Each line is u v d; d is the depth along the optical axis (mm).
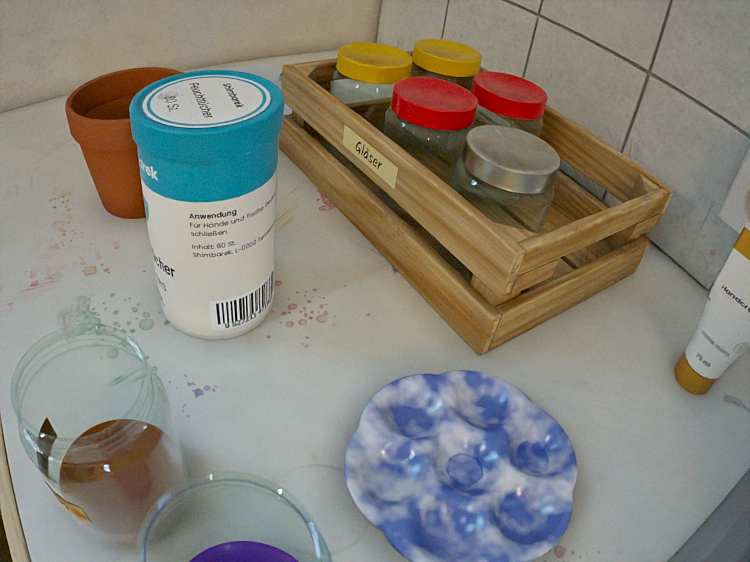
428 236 448
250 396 328
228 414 317
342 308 393
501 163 341
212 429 307
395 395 326
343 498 286
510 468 291
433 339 380
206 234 299
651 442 329
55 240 410
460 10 636
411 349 372
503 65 608
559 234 334
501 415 326
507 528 271
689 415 349
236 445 302
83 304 364
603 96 503
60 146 518
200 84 301
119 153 386
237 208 296
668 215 478
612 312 422
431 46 506
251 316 358
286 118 519
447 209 355
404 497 279
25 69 560
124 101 445
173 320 354
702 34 384
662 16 412
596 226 354
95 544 242
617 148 509
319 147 483
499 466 295
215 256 311
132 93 448
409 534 257
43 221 426
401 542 253
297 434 313
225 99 288
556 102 559
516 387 334
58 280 378
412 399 329
